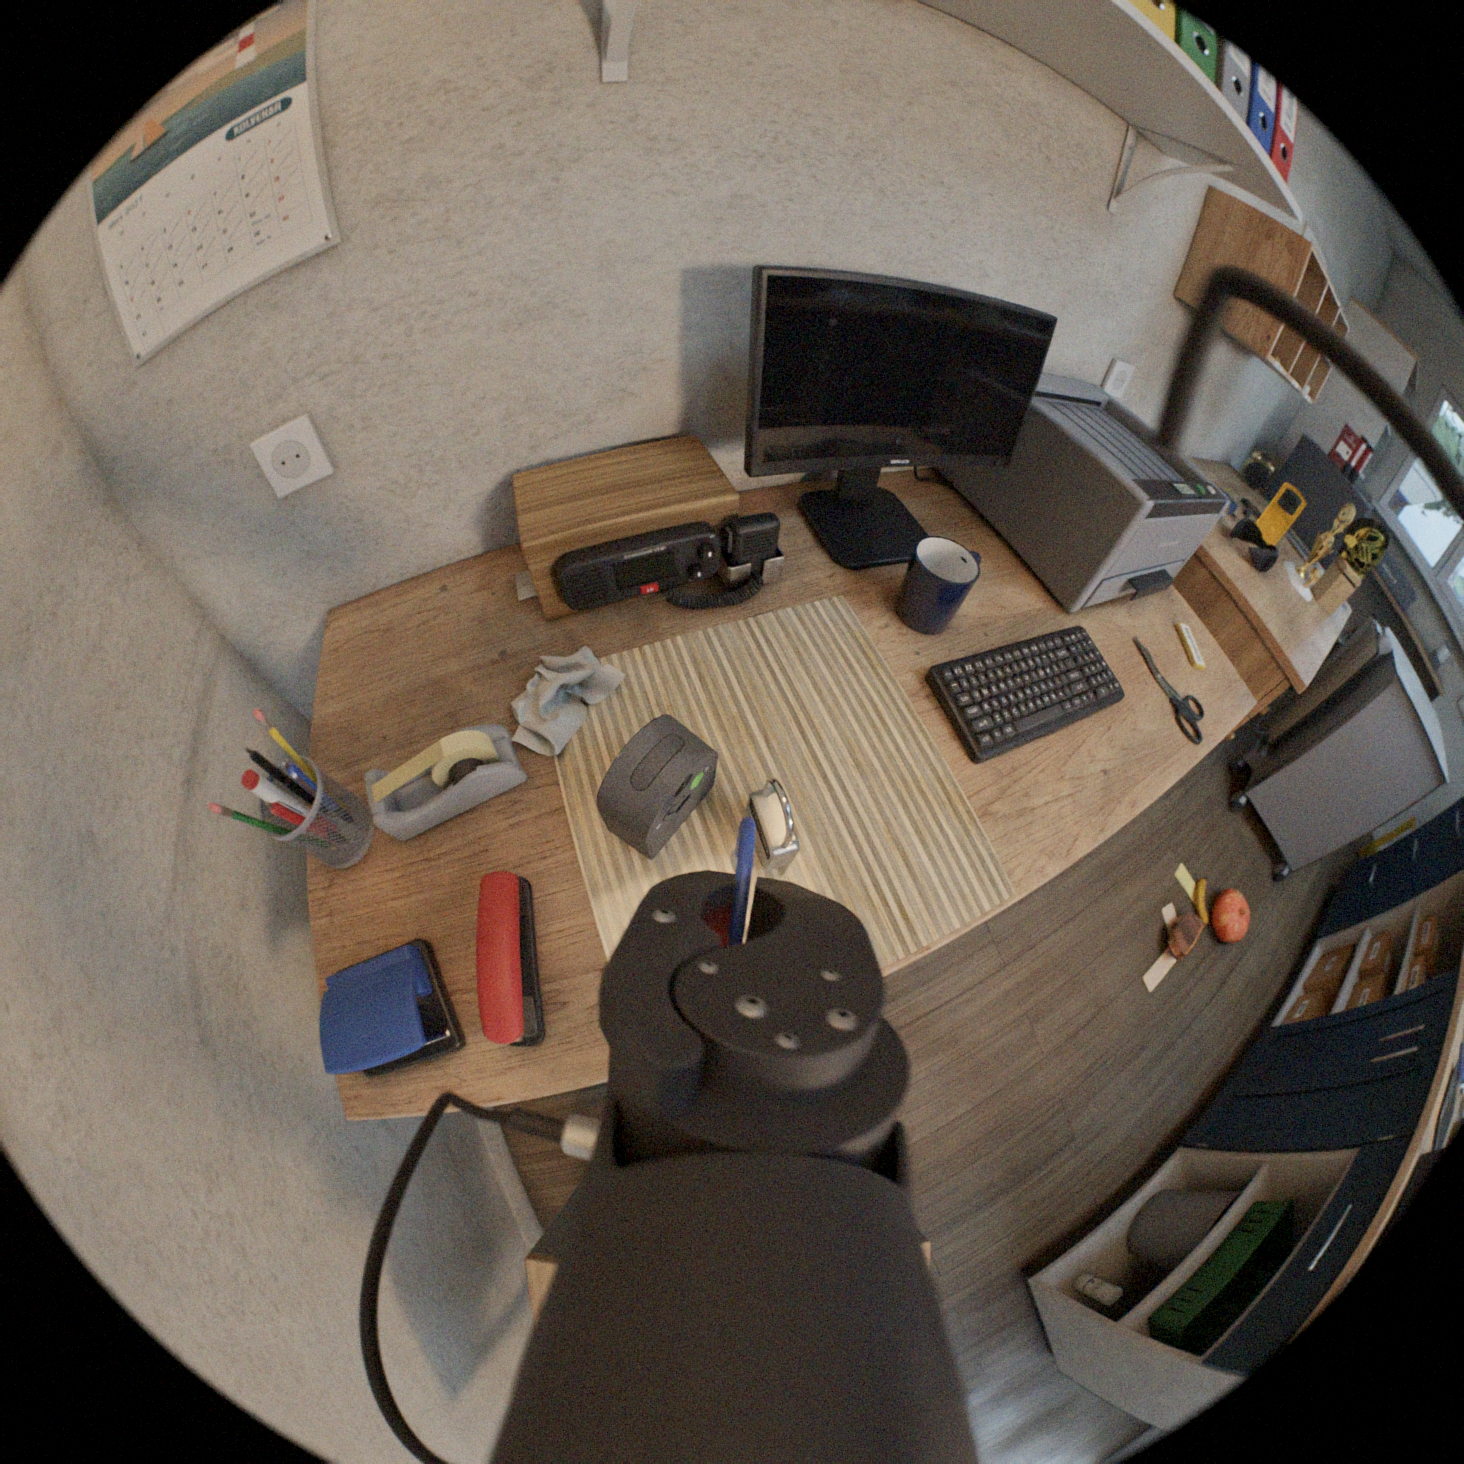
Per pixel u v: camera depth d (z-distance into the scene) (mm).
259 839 507
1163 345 606
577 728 496
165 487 305
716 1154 59
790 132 281
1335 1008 526
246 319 237
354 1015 288
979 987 1013
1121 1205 602
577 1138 89
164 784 342
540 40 130
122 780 272
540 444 537
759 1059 74
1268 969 925
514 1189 704
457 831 436
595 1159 66
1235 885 1100
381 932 379
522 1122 91
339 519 487
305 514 456
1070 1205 673
